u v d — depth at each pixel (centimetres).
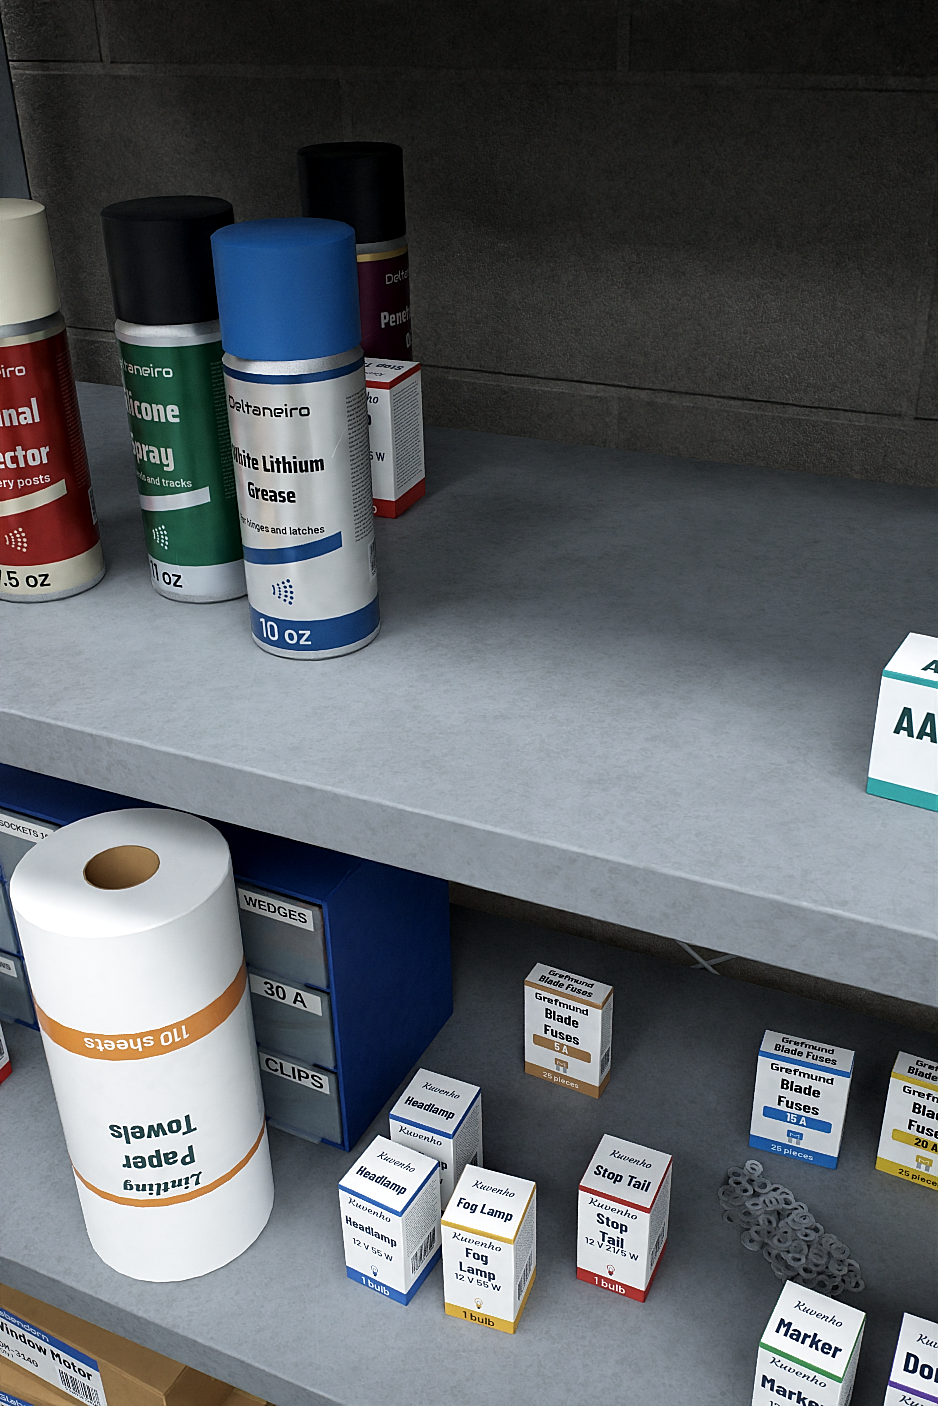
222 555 73.6
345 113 97.3
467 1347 83.7
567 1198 93.3
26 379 69.8
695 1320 85.0
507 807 57.0
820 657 67.8
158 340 67.8
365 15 93.5
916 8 79.7
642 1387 81.2
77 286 114.0
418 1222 84.9
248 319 60.9
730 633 70.3
